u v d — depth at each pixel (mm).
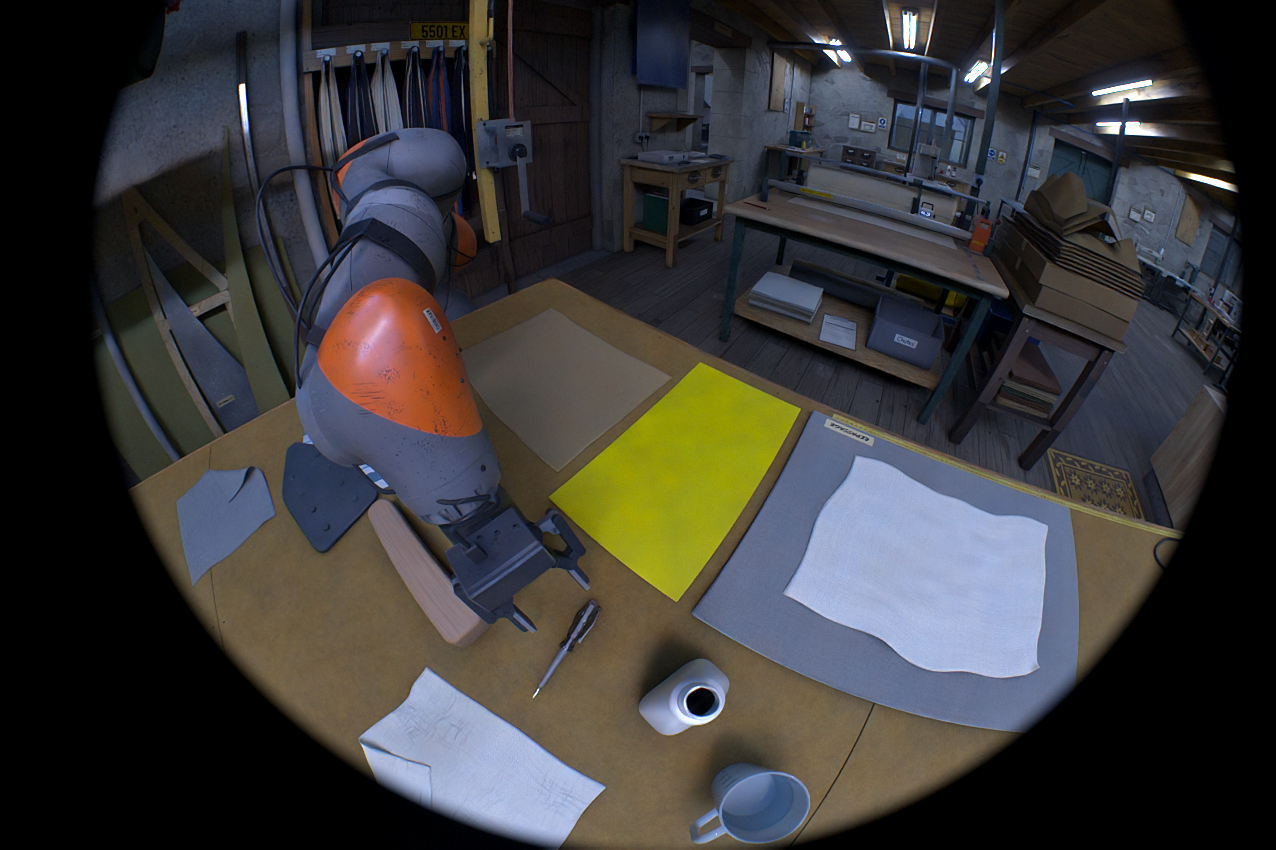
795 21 3637
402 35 1246
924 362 1542
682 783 112
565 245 3082
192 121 541
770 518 409
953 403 1569
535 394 624
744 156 4995
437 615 227
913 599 263
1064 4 1073
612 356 741
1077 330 809
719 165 3216
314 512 297
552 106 2467
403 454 192
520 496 432
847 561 334
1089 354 804
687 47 3006
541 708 179
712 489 466
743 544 376
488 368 674
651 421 585
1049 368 1098
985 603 219
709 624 283
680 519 421
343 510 322
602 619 289
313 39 889
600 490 457
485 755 111
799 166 5228
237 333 865
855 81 6137
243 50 635
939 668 169
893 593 277
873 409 1599
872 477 452
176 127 473
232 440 327
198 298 729
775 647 248
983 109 4680
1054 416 966
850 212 1828
